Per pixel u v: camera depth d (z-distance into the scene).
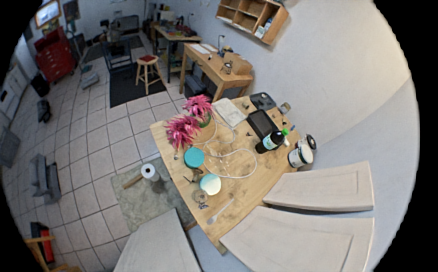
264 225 0.292
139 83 1.537
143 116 1.296
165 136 0.478
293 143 0.697
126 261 0.320
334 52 0.340
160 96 1.516
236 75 0.870
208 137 0.533
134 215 0.783
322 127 0.609
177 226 0.590
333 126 0.529
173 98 1.558
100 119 1.095
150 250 0.392
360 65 0.227
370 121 0.241
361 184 0.134
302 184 0.359
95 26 1.745
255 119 0.634
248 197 0.441
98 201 0.711
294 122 0.808
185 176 0.422
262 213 0.357
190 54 1.006
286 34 0.542
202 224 0.348
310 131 0.705
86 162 0.825
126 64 1.703
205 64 0.865
